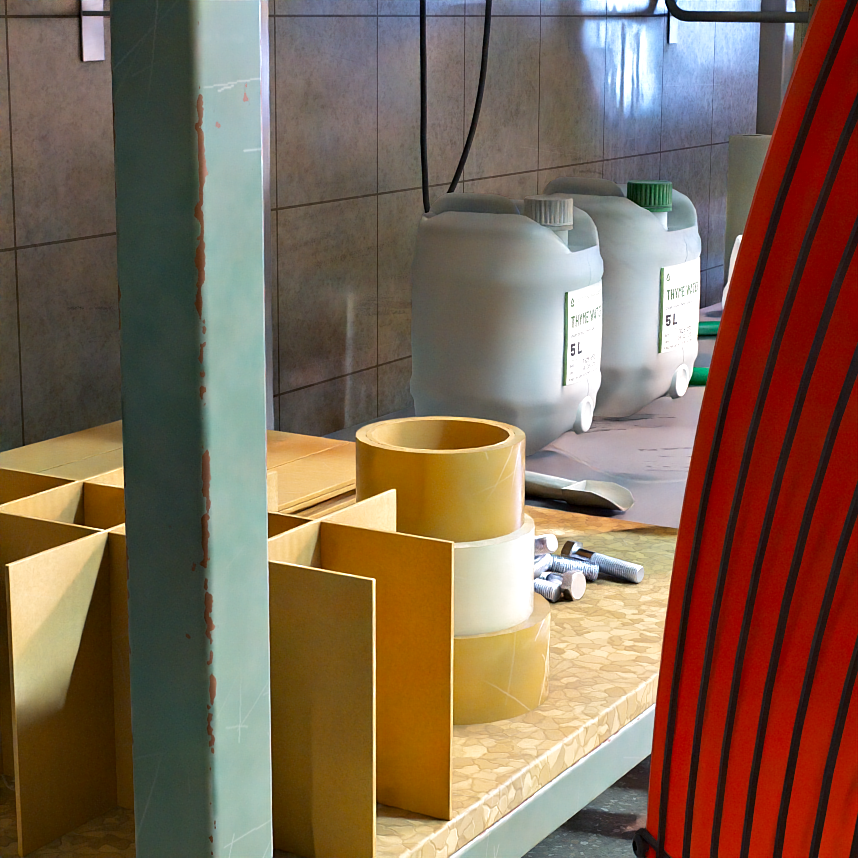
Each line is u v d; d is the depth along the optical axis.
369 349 2.191
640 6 2.721
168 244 0.663
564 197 1.752
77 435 1.484
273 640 0.826
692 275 1.932
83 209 1.735
